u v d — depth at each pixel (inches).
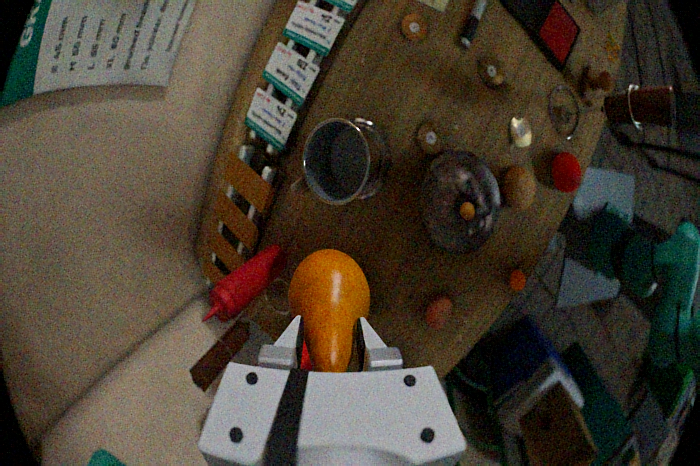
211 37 10.49
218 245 17.19
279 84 12.86
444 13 10.82
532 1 8.46
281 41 13.73
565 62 8.63
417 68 12.24
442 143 12.79
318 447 2.09
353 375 3.98
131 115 8.01
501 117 11.54
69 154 4.58
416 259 15.05
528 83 10.41
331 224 16.00
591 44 7.46
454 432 2.83
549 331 40.47
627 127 23.08
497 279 13.86
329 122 9.77
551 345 38.72
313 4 11.15
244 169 14.89
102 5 2.78
